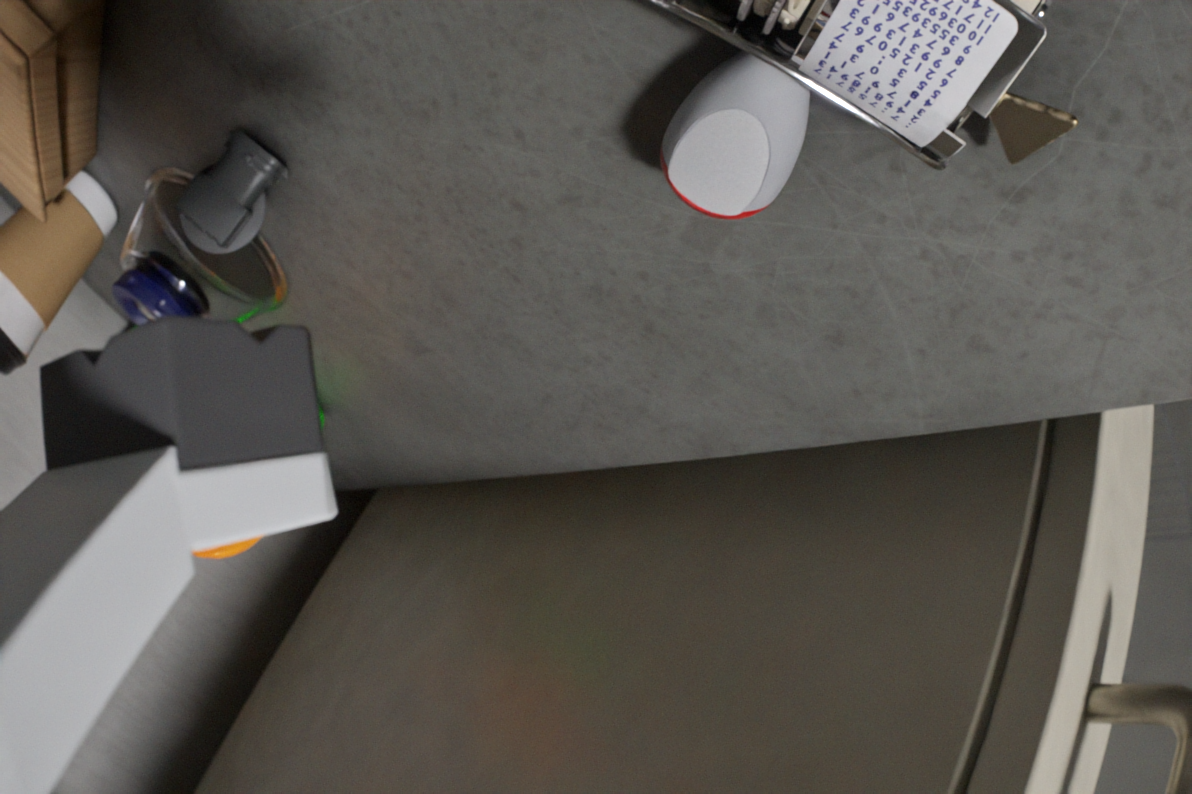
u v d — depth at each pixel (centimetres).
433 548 46.1
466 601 38.9
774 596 24.7
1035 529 19.6
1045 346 15.5
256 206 23.9
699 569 28.3
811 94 13.6
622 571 31.5
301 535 59.0
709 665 24.6
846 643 21.3
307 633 51.9
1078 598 16.8
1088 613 17.2
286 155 23.4
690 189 14.1
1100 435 19.3
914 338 17.5
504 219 21.2
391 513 55.4
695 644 25.7
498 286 24.2
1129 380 14.8
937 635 19.2
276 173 23.0
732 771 20.8
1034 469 20.2
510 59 16.2
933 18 9.2
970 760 16.2
